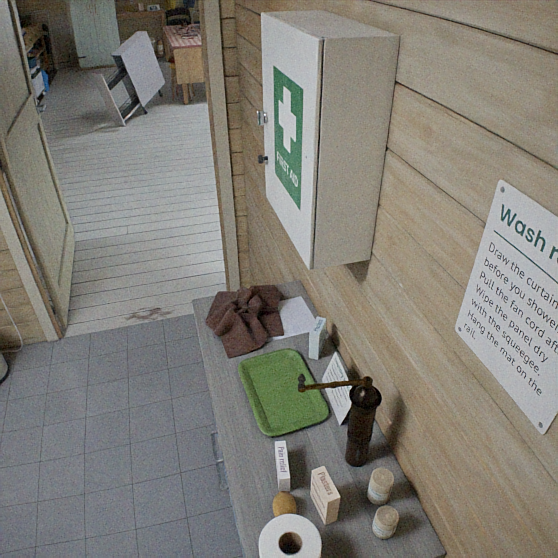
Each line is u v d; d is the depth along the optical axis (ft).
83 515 5.713
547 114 1.564
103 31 25.290
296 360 4.158
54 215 9.314
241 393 3.909
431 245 2.461
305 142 2.738
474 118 1.958
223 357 4.246
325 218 2.928
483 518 2.373
